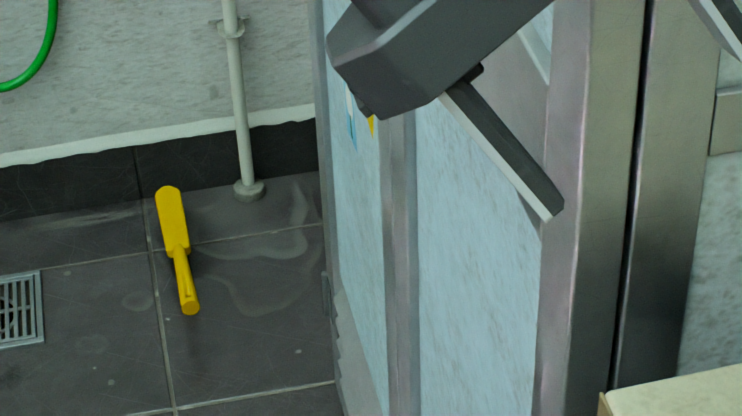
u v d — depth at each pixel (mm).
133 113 1913
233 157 1984
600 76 512
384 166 1005
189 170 1981
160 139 1937
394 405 1155
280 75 1928
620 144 534
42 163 1918
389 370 1150
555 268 597
